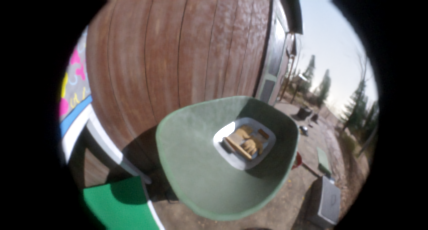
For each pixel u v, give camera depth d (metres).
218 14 0.307
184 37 0.312
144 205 0.211
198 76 0.501
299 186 0.533
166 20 0.199
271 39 0.695
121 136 0.307
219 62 0.538
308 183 0.523
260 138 0.641
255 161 0.472
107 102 0.192
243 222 0.334
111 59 0.130
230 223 0.333
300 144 1.152
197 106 0.501
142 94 0.330
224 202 0.150
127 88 0.257
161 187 0.493
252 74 0.862
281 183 0.163
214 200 0.151
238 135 0.653
